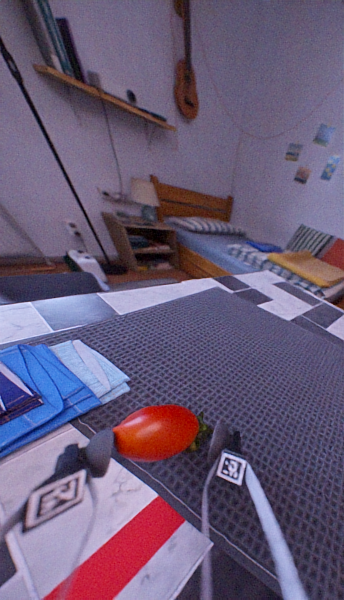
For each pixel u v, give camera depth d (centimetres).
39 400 14.1
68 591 10.1
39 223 117.9
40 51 77.5
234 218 199.9
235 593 11.5
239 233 188.4
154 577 11.2
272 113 127.9
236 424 19.2
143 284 147.9
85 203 123.9
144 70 96.9
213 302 36.2
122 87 88.7
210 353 25.8
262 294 45.6
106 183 122.5
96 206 128.6
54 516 7.5
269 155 144.0
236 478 10.6
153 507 13.3
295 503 15.5
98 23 80.3
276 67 113.7
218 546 12.6
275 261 112.6
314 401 24.3
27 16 70.3
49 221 120.0
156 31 90.2
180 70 100.2
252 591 11.7
